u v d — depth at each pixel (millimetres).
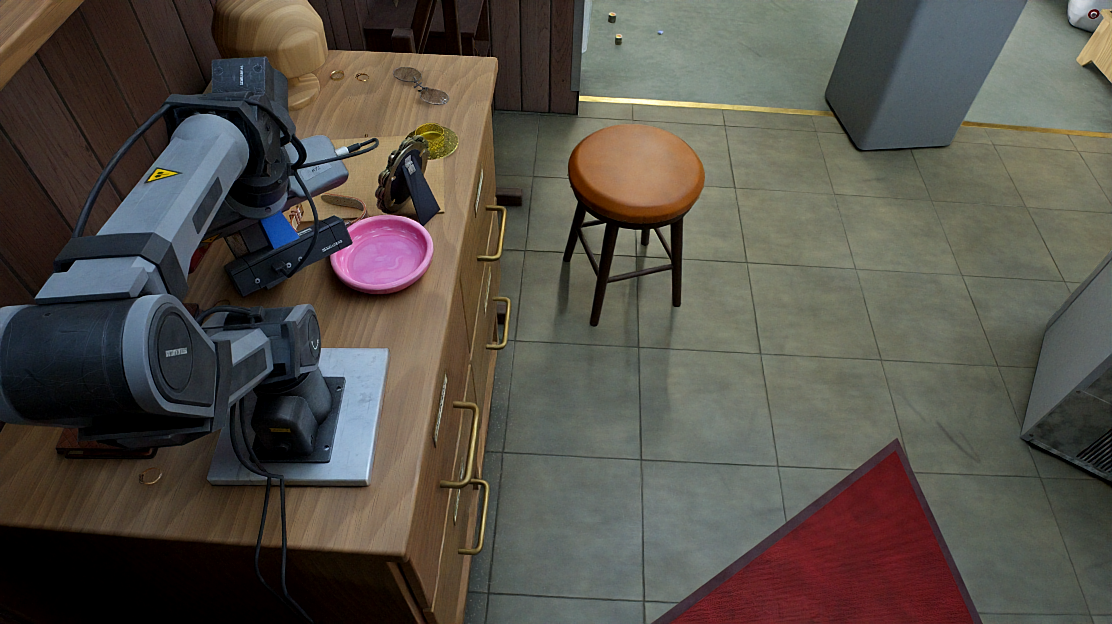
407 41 1273
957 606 1494
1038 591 1523
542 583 1506
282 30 964
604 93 2615
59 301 348
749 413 1786
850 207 2279
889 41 2193
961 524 1618
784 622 1466
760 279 2069
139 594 868
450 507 1008
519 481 1650
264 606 875
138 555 742
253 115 542
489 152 1241
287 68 1001
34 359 324
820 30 2965
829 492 1658
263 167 573
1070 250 2198
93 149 853
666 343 1913
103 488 686
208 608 900
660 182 1647
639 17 2967
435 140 1027
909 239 2198
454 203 956
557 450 1703
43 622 796
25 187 742
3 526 661
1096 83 2821
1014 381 1875
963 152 2487
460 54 1813
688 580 1520
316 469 693
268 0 955
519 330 1923
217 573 775
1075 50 2978
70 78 800
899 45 2144
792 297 2031
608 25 2917
